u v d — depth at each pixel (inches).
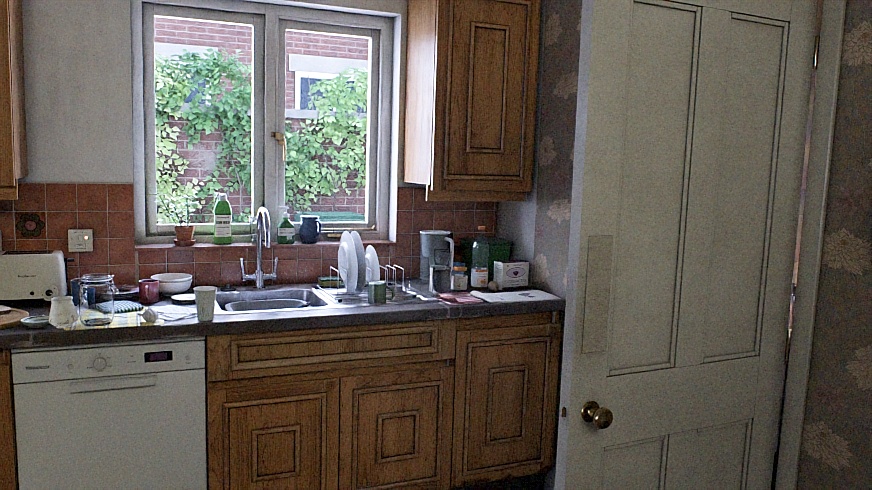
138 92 113.80
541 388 118.22
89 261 110.27
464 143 119.10
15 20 96.01
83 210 109.01
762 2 69.61
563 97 117.23
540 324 116.92
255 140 123.49
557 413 120.98
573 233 64.30
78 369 89.12
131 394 92.28
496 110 120.73
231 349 96.21
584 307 64.70
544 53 122.21
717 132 69.18
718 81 68.37
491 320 114.40
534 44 121.99
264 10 120.05
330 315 100.65
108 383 89.70
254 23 120.83
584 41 62.07
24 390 87.04
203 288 96.42
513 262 124.35
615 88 63.02
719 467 76.41
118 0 107.38
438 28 114.48
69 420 89.61
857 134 69.92
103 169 109.65
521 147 123.40
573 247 64.35
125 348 91.10
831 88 71.79
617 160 64.16
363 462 106.68
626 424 68.92
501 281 123.81
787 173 74.37
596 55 61.65
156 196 118.18
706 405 73.55
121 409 92.01
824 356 73.87
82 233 108.07
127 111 109.96
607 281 65.34
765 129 72.72
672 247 69.14
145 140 116.28
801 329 75.73
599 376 66.57
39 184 106.05
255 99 122.58
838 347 72.36
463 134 118.81
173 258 115.33
